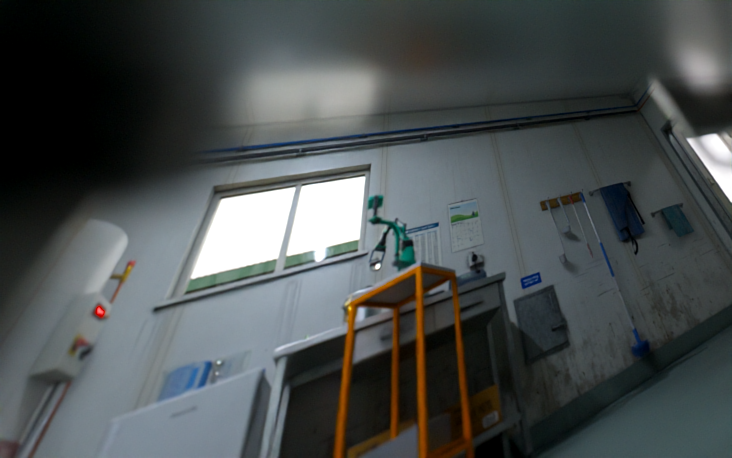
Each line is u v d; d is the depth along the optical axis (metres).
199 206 2.678
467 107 4.326
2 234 0.106
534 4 0.120
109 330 2.073
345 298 2.535
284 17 0.098
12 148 0.114
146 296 2.227
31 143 0.117
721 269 3.717
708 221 4.162
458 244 3.059
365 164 3.359
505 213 3.424
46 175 0.117
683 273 3.541
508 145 4.077
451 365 2.440
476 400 2.070
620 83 0.313
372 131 3.648
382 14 0.107
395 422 1.759
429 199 3.290
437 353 2.465
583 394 2.540
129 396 1.918
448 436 1.625
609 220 3.739
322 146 3.269
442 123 4.016
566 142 4.407
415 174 3.436
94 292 1.691
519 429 2.305
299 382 2.112
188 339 2.144
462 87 0.213
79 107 0.128
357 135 3.514
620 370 2.735
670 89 0.882
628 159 4.526
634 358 2.828
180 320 2.194
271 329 2.292
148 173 0.139
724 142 5.725
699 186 4.326
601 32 0.158
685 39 0.194
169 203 0.190
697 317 3.245
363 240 2.933
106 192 0.127
